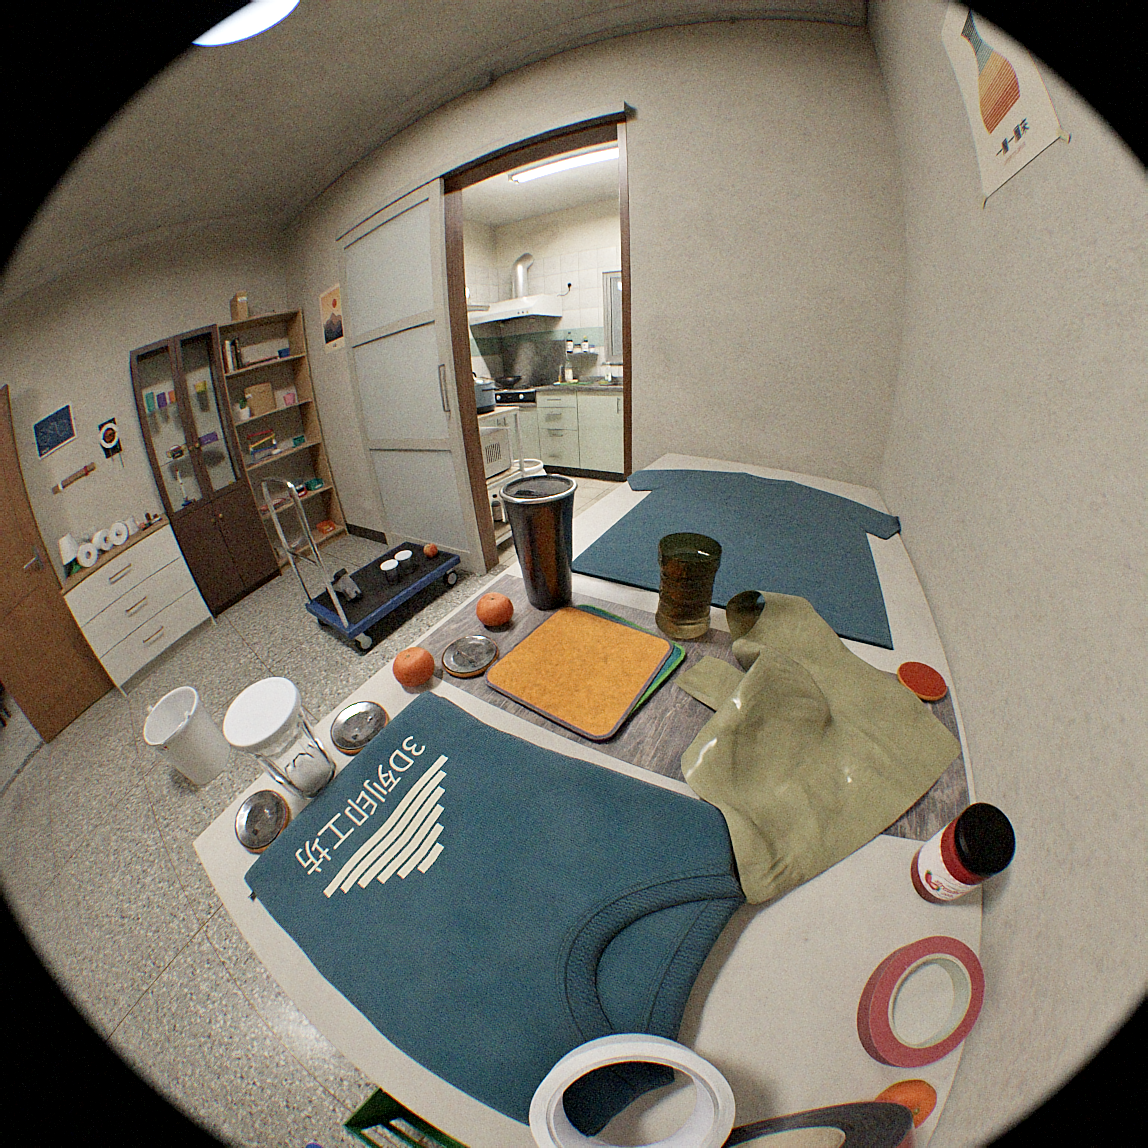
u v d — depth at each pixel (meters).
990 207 0.214
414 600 1.969
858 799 0.291
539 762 0.314
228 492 1.738
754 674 0.361
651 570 0.650
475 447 1.872
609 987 0.168
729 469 1.164
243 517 1.878
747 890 0.227
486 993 0.156
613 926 0.204
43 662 0.635
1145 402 0.082
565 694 0.423
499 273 3.338
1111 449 0.137
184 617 1.519
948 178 0.293
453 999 0.148
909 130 0.343
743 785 0.312
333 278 1.578
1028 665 0.252
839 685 0.415
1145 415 0.086
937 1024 0.094
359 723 0.379
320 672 1.489
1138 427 0.097
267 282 1.624
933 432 0.619
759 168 0.716
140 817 0.653
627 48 0.514
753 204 0.800
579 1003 0.156
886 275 0.749
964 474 0.471
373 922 0.185
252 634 1.693
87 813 0.493
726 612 0.530
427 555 1.981
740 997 0.168
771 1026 0.143
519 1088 0.097
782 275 0.899
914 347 0.722
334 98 0.537
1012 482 0.323
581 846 0.255
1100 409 0.143
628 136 0.781
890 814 0.267
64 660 0.797
